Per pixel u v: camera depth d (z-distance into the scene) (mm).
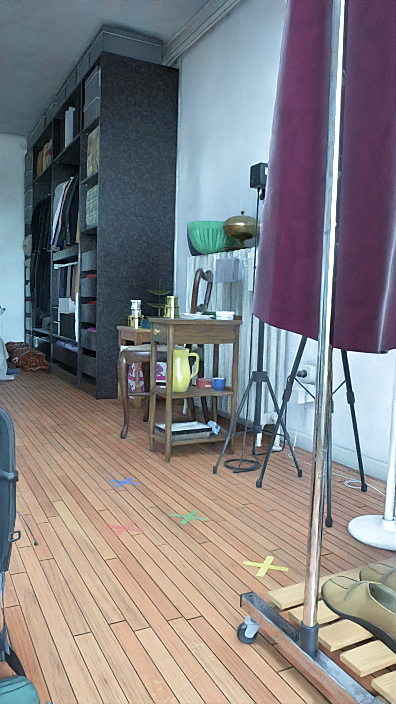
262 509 1818
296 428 2681
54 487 1970
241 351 2744
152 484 2039
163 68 3738
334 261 859
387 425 2150
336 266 863
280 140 1025
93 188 3821
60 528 1616
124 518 1708
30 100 5037
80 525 1643
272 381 2632
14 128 5887
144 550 1492
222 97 3267
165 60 4014
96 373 3739
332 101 837
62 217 4404
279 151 1028
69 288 4579
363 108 874
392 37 818
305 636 918
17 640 1069
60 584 1293
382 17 831
